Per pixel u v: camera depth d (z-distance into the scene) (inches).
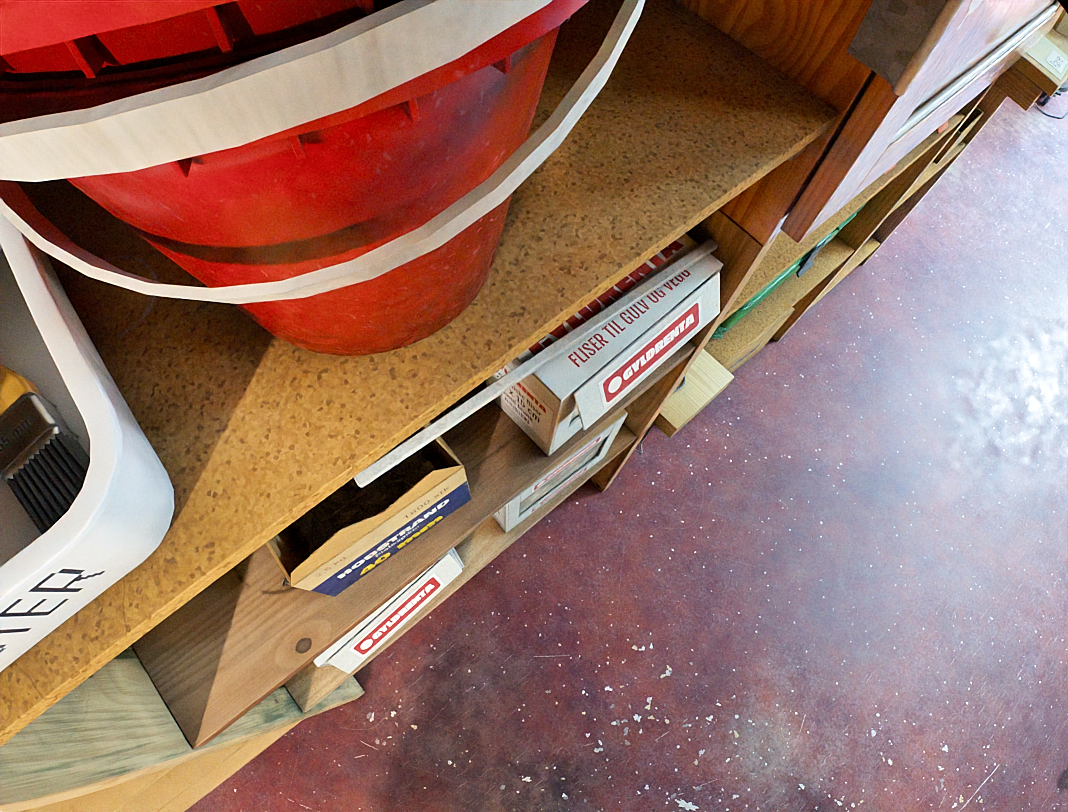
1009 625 49.99
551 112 14.29
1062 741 45.65
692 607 50.71
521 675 48.48
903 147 18.96
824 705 47.66
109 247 12.65
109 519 8.05
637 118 14.27
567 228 12.94
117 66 4.20
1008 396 58.90
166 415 11.15
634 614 50.44
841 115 14.65
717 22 15.72
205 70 4.13
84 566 8.38
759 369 59.45
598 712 47.47
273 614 22.41
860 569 52.03
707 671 48.74
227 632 22.10
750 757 46.16
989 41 17.52
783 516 53.82
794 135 14.22
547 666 48.78
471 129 6.52
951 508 54.23
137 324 11.90
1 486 10.41
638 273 20.98
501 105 6.63
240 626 22.20
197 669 21.55
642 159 13.75
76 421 10.95
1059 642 49.24
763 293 37.91
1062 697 47.25
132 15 3.24
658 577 51.64
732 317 38.65
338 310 9.19
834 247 45.70
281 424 11.12
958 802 44.27
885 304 62.79
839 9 12.80
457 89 5.69
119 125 3.61
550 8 4.82
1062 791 43.72
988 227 67.66
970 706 47.36
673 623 50.20
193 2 3.29
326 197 6.26
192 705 21.05
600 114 14.30
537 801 44.87
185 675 21.45
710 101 14.59
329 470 10.80
